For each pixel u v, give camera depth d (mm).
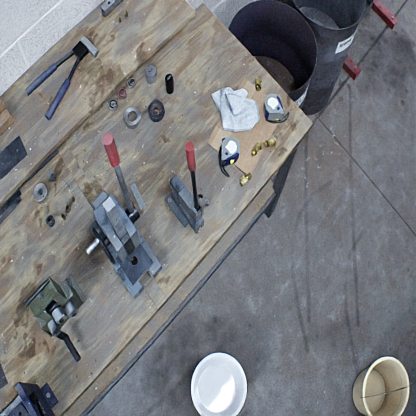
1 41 1147
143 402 2047
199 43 1822
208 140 1644
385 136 2687
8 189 1142
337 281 2320
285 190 2527
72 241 1478
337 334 2204
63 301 1245
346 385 2093
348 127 2703
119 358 1842
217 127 1666
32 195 1538
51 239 1477
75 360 1282
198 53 1802
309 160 2606
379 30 3035
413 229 2442
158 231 1506
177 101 1710
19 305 1376
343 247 2398
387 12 3046
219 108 1695
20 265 1432
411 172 2591
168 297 1424
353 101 2781
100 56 1322
